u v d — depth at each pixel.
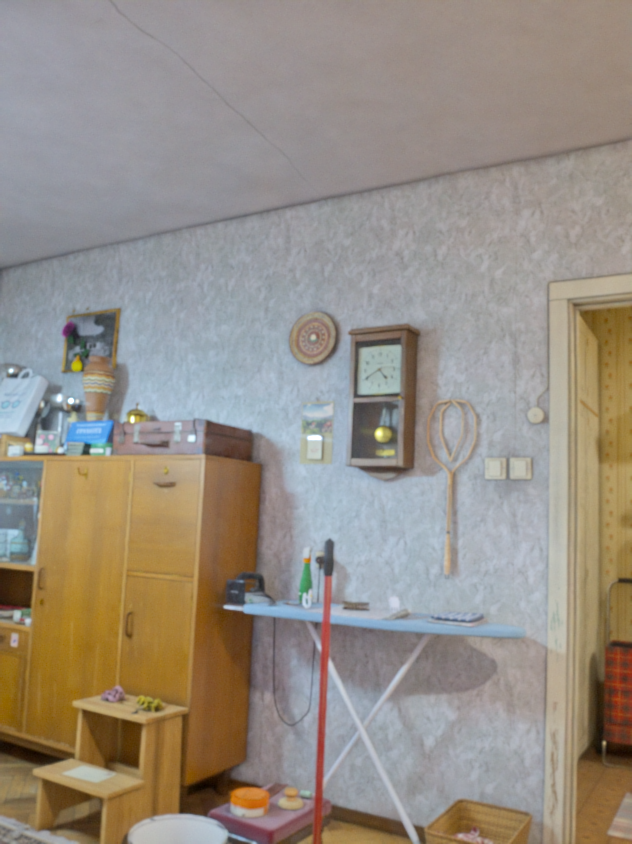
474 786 2.649
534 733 2.572
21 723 3.277
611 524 4.147
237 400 3.427
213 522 2.989
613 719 3.702
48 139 2.880
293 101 2.556
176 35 2.220
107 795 2.442
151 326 3.767
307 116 2.650
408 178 3.092
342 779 2.908
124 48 2.290
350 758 2.904
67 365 4.028
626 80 2.326
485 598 2.728
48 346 4.149
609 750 3.965
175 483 3.014
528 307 2.799
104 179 3.220
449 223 3.013
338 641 3.002
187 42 2.252
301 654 3.078
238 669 3.103
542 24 2.092
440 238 3.024
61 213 3.603
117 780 2.582
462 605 2.768
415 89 2.450
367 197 3.227
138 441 3.197
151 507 3.061
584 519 3.791
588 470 3.923
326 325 3.220
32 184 3.289
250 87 2.482
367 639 2.940
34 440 3.916
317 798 1.859
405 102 2.530
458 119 2.620
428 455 2.920
